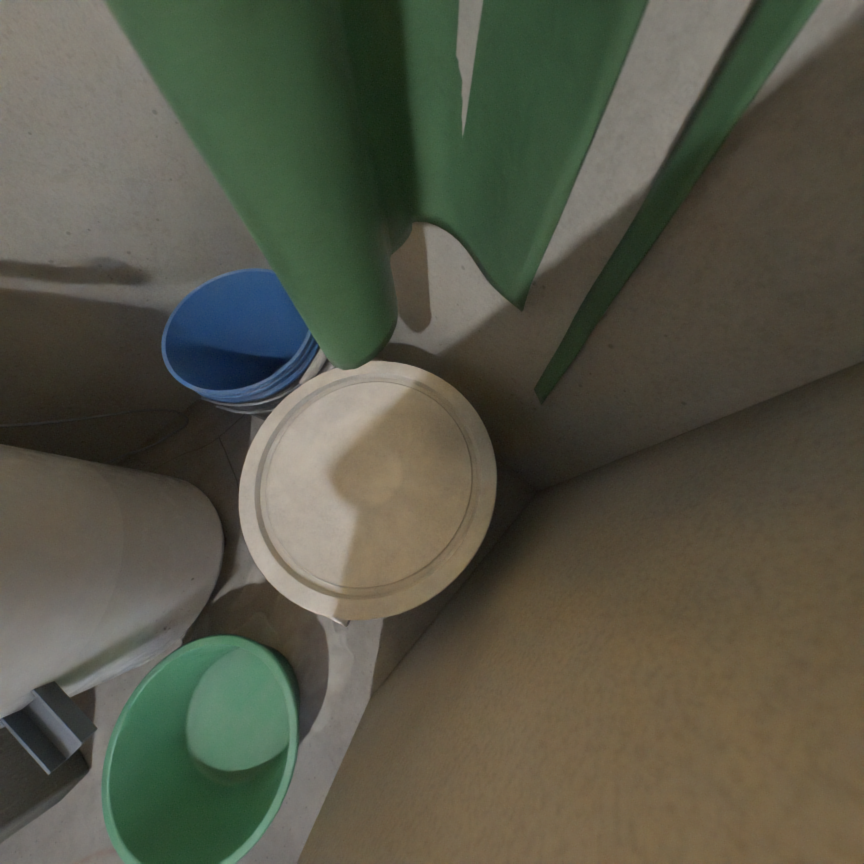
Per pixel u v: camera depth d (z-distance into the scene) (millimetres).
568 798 112
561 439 432
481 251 262
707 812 79
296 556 335
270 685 571
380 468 365
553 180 160
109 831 433
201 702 565
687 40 120
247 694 568
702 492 178
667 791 89
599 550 233
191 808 486
